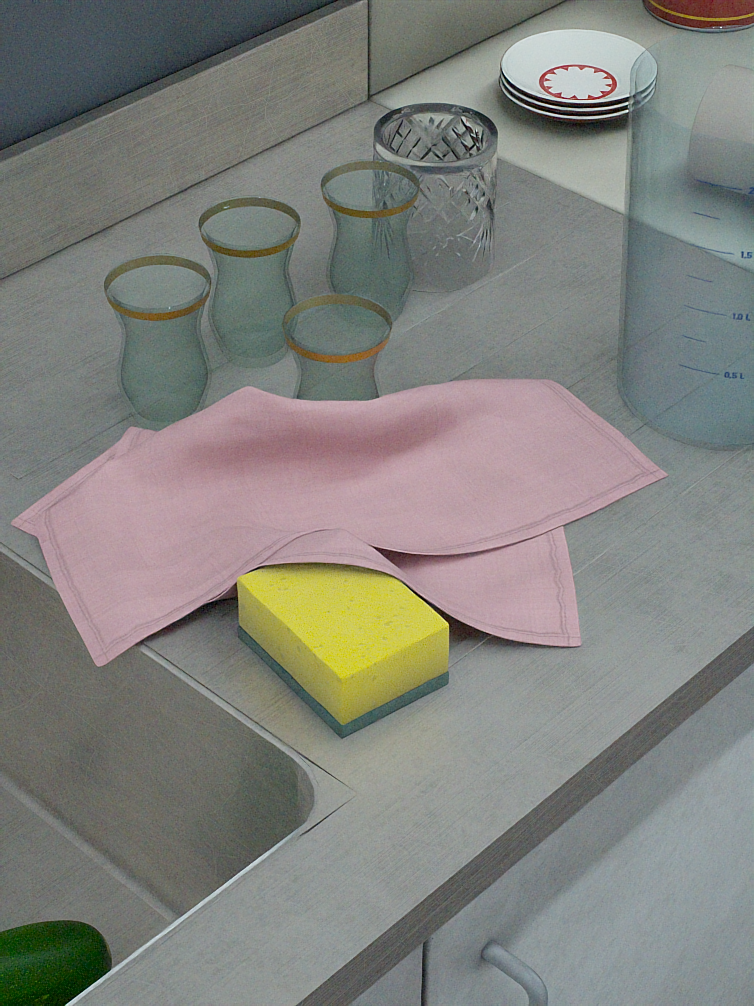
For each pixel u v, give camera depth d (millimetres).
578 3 1624
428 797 956
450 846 933
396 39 1491
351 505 1121
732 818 1209
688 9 1574
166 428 1120
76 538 1091
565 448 1164
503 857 951
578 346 1248
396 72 1507
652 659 1031
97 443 1169
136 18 1314
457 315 1274
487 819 946
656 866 1153
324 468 1127
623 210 1375
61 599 1073
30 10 1247
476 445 1161
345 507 1119
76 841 1193
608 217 1367
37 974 1064
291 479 1127
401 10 1480
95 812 1166
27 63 1264
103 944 1085
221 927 896
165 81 1344
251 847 1051
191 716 1031
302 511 1118
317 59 1433
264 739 989
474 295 1292
